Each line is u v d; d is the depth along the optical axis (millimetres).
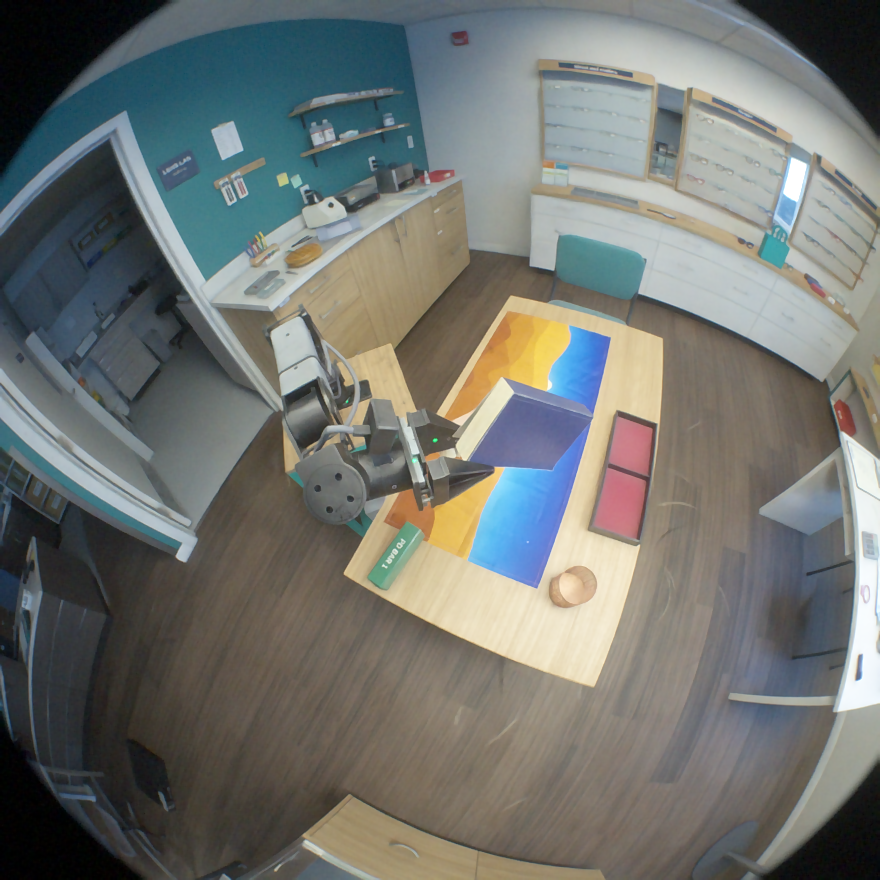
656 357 910
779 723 599
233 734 952
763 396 1633
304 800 782
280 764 889
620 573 605
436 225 1879
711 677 906
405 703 1076
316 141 1169
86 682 815
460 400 891
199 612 1317
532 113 1513
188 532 1514
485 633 581
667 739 804
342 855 385
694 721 813
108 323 1889
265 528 1563
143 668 1088
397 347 2174
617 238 1865
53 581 825
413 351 2131
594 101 1215
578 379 887
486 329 2173
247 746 924
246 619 1300
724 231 1502
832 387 1524
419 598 633
